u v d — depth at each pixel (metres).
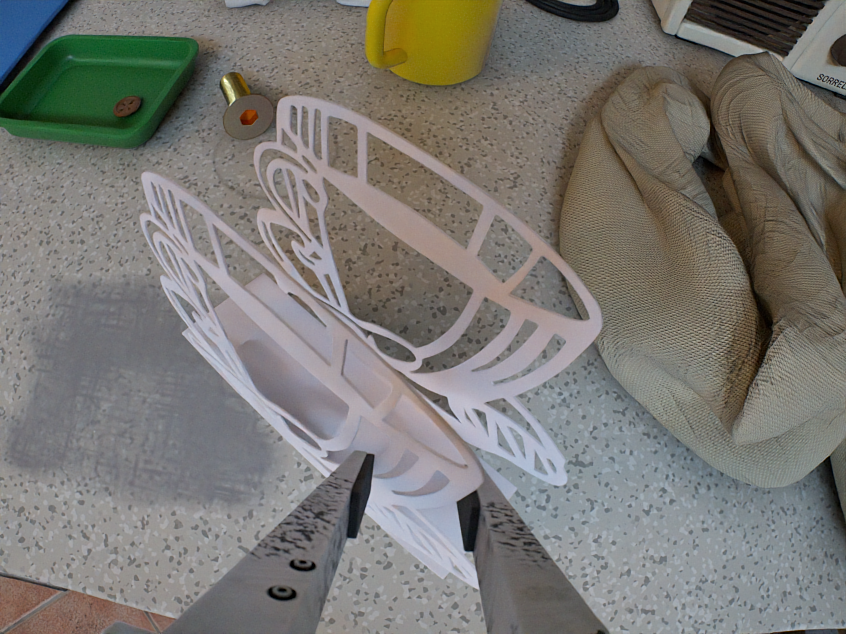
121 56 0.326
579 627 0.059
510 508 0.106
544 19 0.399
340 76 0.338
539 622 0.060
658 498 0.237
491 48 0.370
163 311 0.252
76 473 0.211
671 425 0.242
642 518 0.232
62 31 0.348
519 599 0.066
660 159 0.288
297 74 0.336
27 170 0.282
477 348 0.262
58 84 0.316
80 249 0.262
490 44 0.333
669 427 0.242
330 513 0.092
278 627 0.052
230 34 0.352
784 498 0.241
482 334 0.266
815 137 0.266
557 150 0.328
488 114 0.336
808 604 0.215
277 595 0.059
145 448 0.222
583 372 0.262
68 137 0.284
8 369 0.226
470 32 0.304
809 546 0.230
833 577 0.223
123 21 0.356
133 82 0.320
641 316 0.232
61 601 0.882
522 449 0.242
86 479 0.211
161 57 0.326
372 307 0.266
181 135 0.304
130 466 0.216
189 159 0.296
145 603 0.191
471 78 0.351
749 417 0.186
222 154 0.299
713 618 0.211
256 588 0.061
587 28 0.402
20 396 0.222
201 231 0.275
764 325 0.249
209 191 0.287
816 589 0.219
